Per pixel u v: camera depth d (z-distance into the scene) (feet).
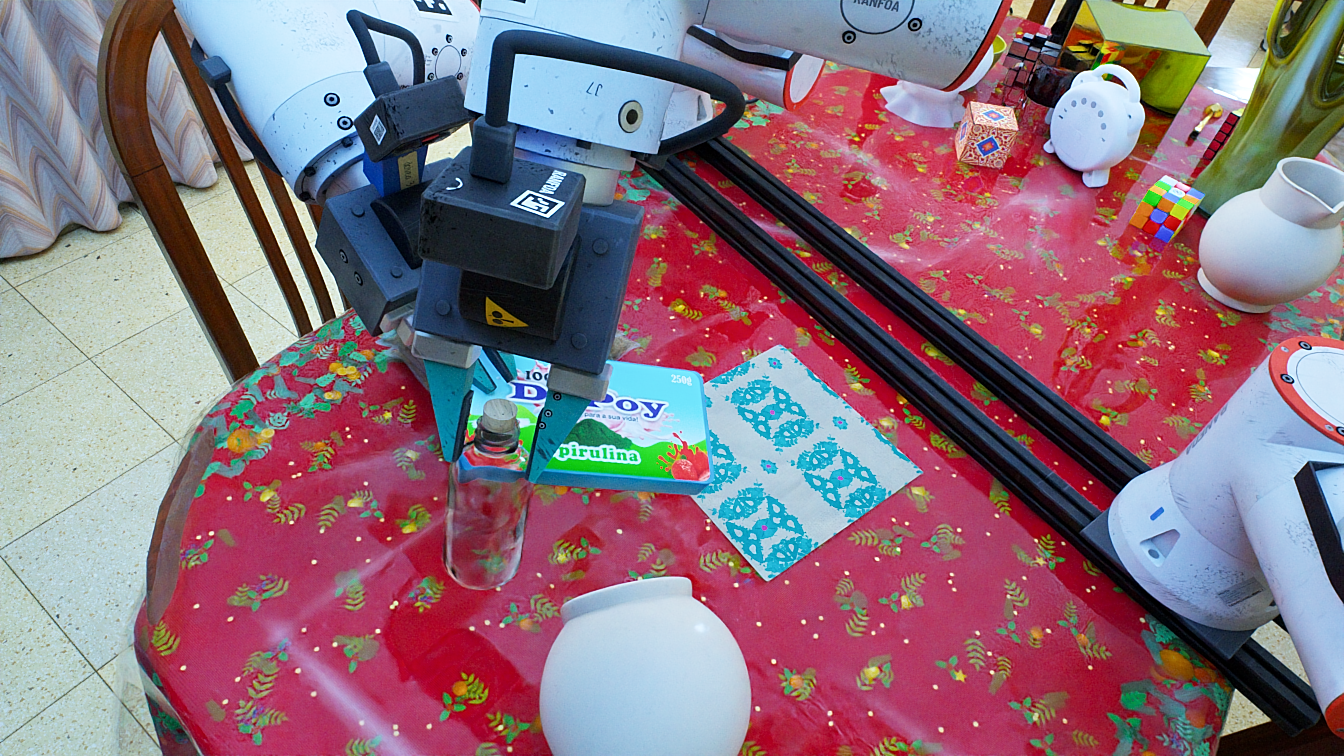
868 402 2.850
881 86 4.442
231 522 2.320
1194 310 3.354
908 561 2.428
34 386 5.658
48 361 5.818
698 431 1.669
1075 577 2.437
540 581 2.284
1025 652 2.259
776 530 2.456
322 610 2.171
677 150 1.135
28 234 6.331
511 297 1.017
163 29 2.783
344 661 2.084
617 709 1.639
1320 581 1.689
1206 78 7.289
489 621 2.191
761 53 3.048
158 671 2.011
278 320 6.284
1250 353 3.200
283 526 2.331
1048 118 4.155
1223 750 2.606
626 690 1.648
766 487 2.560
